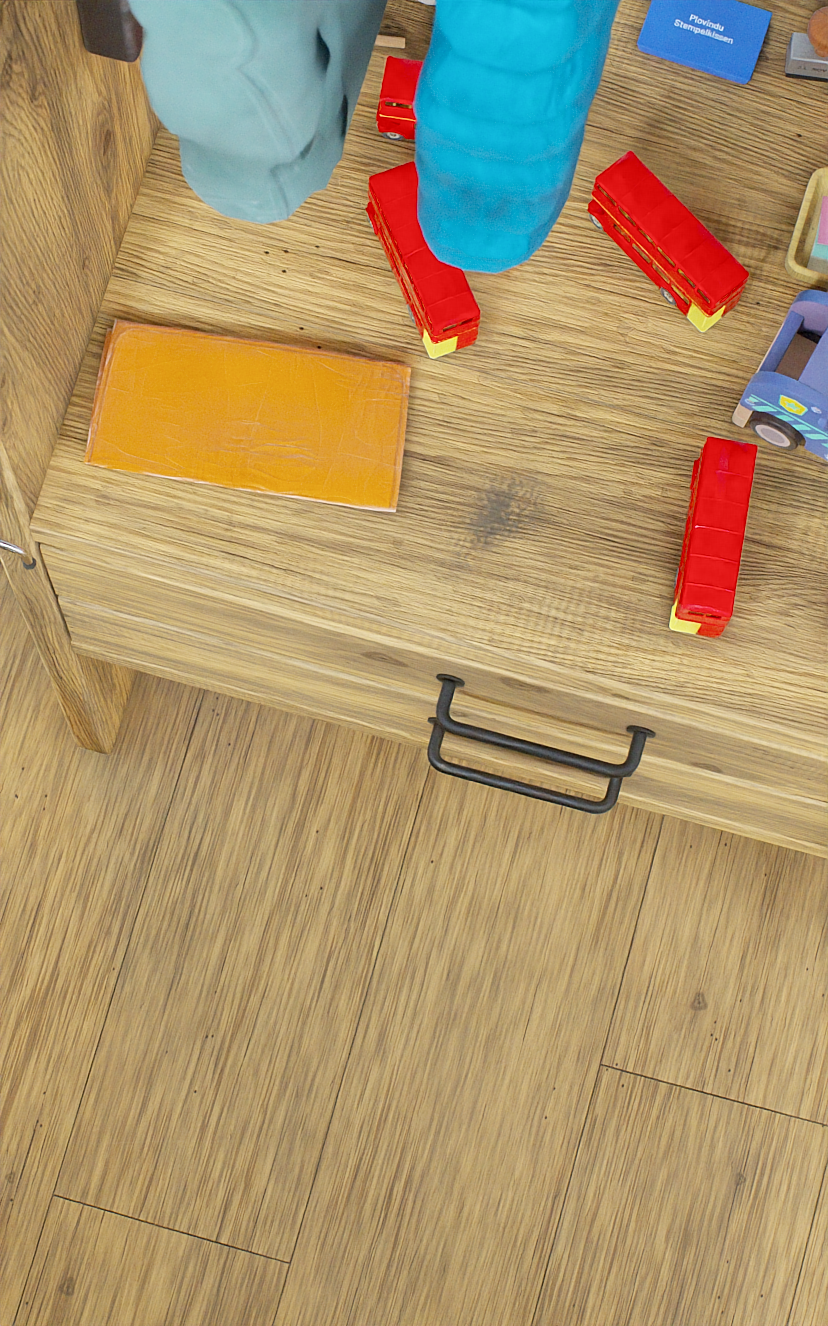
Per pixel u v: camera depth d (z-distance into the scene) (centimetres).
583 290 191.9
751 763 193.8
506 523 187.0
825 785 193.9
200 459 187.8
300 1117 253.8
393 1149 252.8
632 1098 254.0
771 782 197.6
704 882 259.8
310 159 132.4
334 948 258.3
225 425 188.5
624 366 190.3
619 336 190.9
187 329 191.3
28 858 261.0
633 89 196.4
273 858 260.9
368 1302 248.8
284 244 193.1
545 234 135.4
